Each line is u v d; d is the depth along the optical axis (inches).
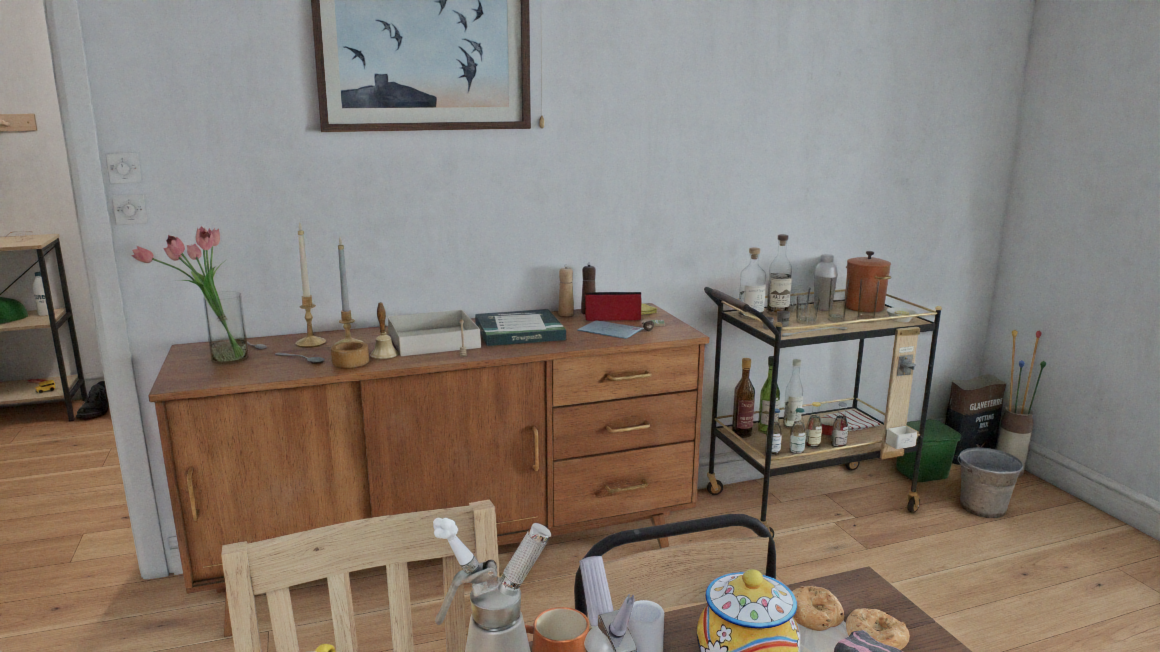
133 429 97.81
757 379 127.10
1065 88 121.37
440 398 92.02
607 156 108.87
